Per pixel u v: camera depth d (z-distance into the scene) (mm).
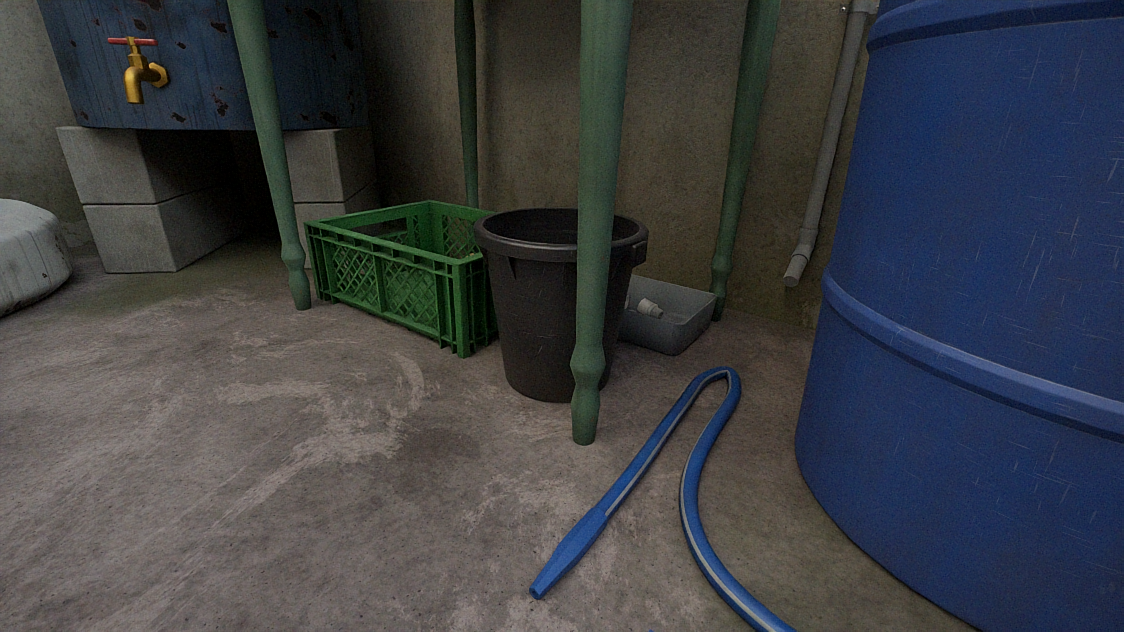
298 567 397
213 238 1196
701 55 833
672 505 472
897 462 376
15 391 615
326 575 391
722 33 803
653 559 415
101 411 582
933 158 320
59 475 482
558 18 966
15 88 1055
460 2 990
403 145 1355
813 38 733
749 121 745
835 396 436
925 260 333
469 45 1022
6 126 1058
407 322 792
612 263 550
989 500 327
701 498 482
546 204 1126
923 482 360
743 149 762
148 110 849
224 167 1260
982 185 293
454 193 1294
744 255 895
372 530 434
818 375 473
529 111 1075
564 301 552
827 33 721
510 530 439
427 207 1081
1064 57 250
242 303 900
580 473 510
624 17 383
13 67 1045
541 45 1007
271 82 738
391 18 1234
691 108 870
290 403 611
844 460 428
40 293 849
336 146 1004
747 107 738
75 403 596
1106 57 237
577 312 496
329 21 974
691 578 399
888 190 360
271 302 908
